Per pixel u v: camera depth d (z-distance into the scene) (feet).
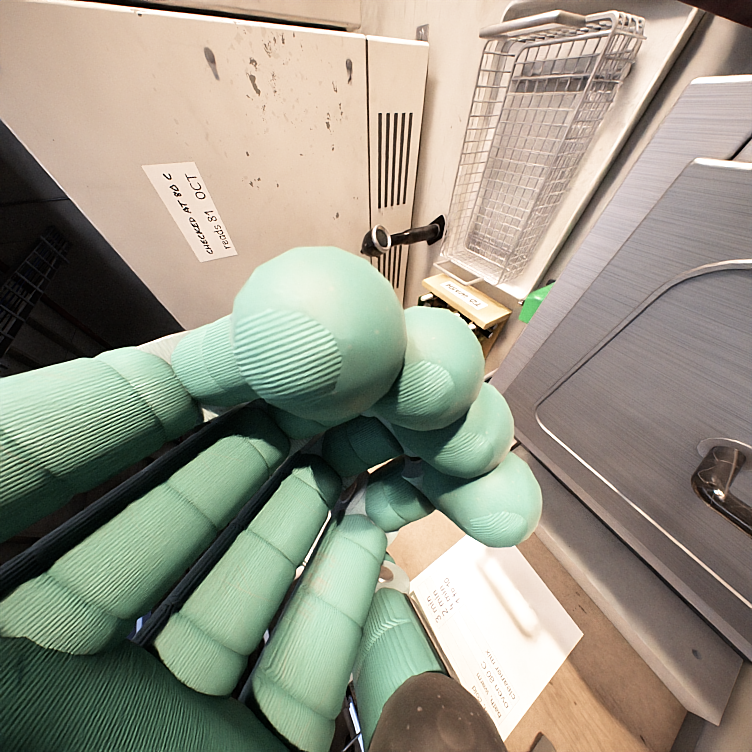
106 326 11.259
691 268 0.323
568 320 0.481
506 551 1.436
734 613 0.442
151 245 1.086
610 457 0.521
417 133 1.349
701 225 0.302
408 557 1.420
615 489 0.539
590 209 0.923
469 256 1.402
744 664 1.107
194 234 1.138
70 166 0.838
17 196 7.712
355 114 1.149
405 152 1.384
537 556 1.425
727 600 0.443
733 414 0.344
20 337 8.194
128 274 10.414
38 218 8.209
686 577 0.488
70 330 10.356
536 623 1.238
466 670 1.135
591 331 0.454
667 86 0.678
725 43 0.588
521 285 1.270
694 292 0.329
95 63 0.738
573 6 0.754
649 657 1.128
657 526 0.493
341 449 0.178
